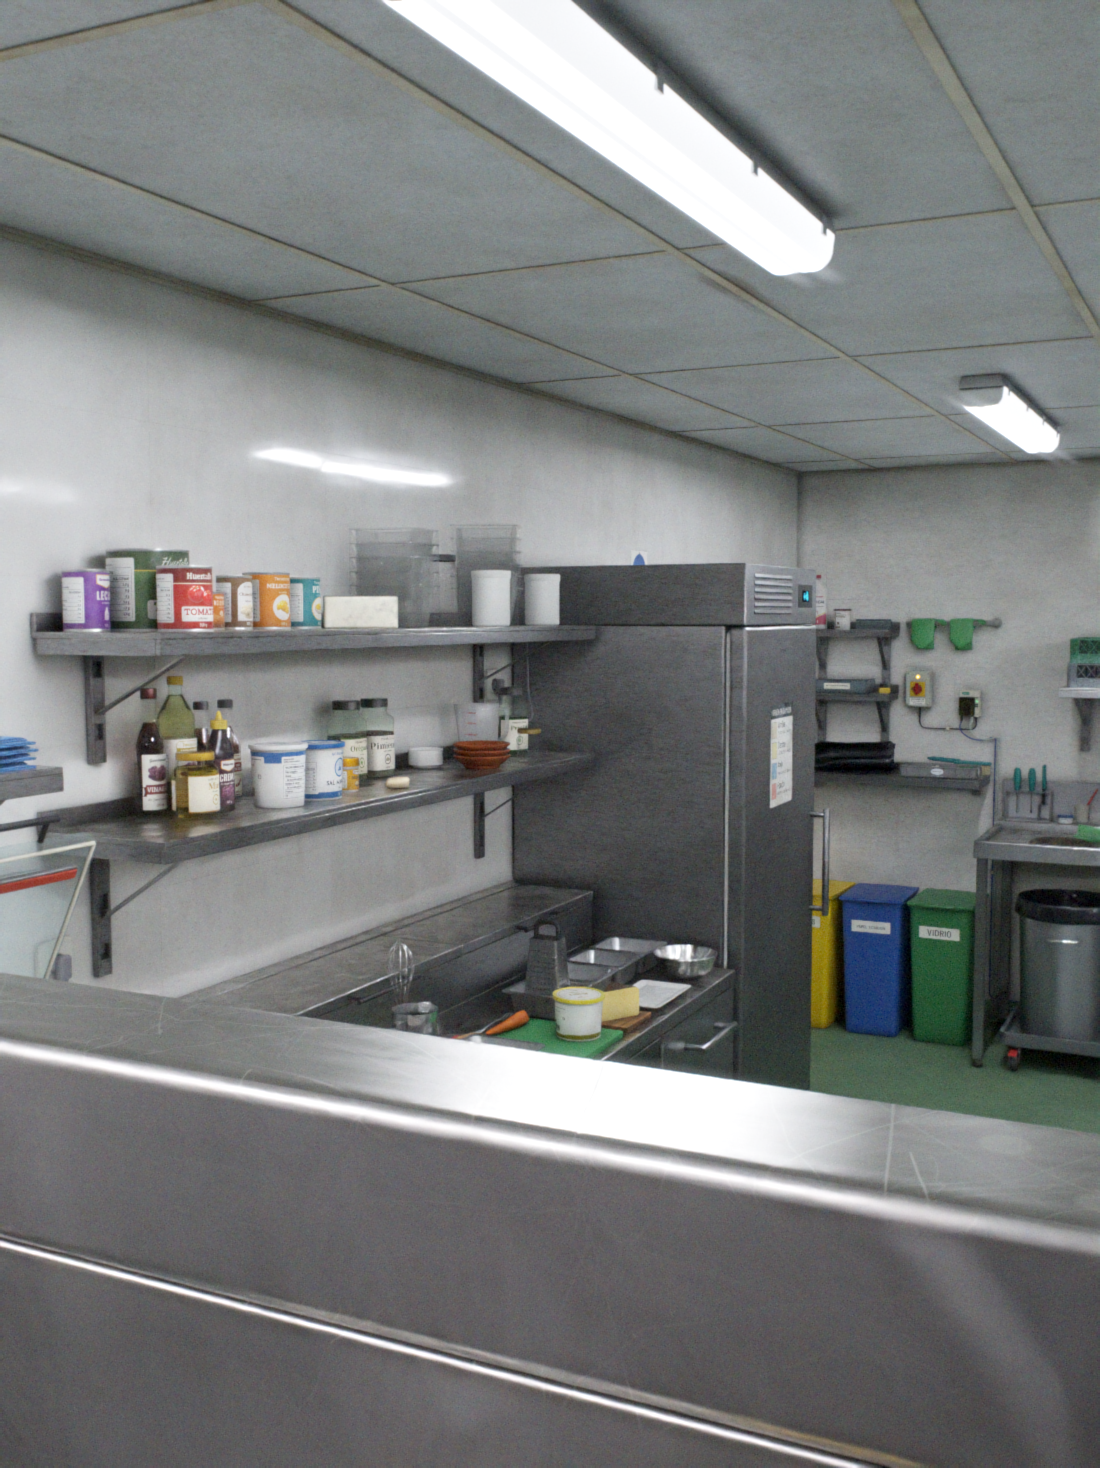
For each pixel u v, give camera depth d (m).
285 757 2.906
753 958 4.085
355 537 3.508
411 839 3.791
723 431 5.299
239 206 2.375
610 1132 0.163
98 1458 0.199
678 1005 3.628
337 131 2.008
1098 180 2.241
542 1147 0.163
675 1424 0.159
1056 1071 5.885
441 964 3.376
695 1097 0.175
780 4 1.593
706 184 1.961
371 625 3.204
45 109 1.919
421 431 3.764
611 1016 3.450
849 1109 0.171
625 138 1.769
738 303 3.122
